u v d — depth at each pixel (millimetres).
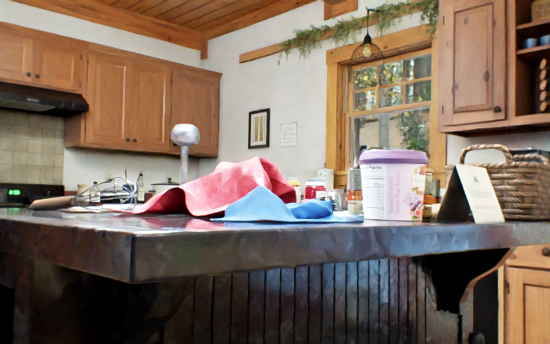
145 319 612
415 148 3406
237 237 468
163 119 4600
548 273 2230
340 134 3942
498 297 2380
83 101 4022
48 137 4250
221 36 5084
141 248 403
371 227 607
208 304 811
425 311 1236
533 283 2272
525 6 2853
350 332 1045
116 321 661
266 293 894
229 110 4931
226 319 834
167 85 4632
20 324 654
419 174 850
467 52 2862
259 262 486
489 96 2763
